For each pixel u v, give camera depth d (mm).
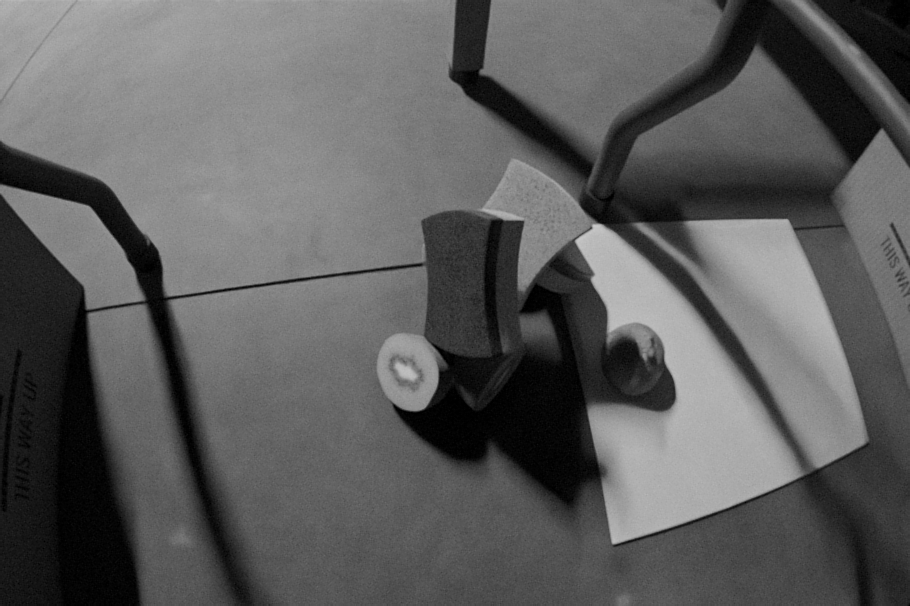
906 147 112
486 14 450
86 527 280
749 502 321
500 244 276
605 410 357
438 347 332
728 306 407
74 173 263
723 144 520
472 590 292
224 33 596
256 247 414
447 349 311
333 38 579
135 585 265
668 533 312
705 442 345
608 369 364
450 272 299
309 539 302
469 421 351
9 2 910
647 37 632
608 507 321
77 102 531
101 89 542
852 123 610
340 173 458
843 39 130
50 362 315
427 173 462
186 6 656
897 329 390
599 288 409
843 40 130
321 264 408
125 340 363
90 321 369
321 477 325
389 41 576
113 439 320
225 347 367
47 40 663
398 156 471
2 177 184
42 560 236
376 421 348
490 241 271
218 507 306
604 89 548
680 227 447
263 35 588
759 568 292
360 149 475
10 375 256
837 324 405
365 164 465
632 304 403
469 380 324
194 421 336
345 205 439
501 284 284
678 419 355
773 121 563
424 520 315
